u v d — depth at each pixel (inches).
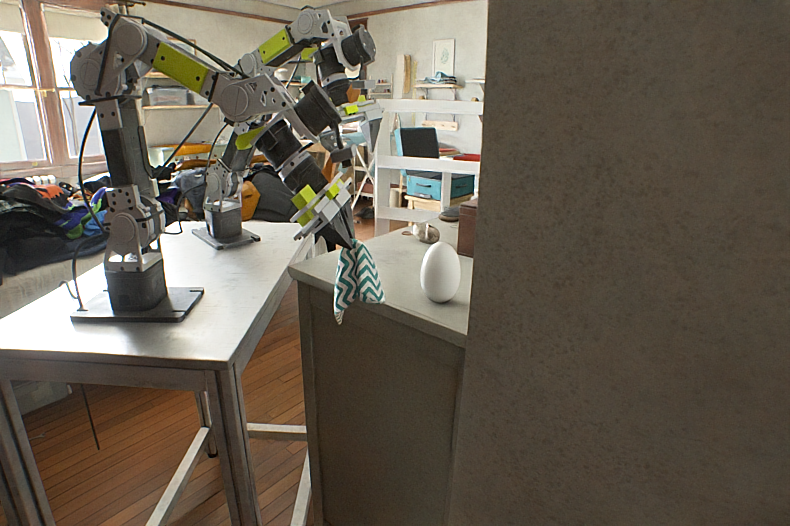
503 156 17.42
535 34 15.44
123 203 25.17
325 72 34.03
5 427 24.72
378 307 30.15
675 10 12.39
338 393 36.85
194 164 102.38
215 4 199.00
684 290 13.95
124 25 22.15
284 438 58.80
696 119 12.69
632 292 15.15
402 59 201.16
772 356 12.58
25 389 62.88
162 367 23.21
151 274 27.20
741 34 11.49
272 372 81.91
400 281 33.55
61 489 52.27
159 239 28.76
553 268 17.02
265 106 23.93
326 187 25.86
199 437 56.07
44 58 148.95
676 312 14.25
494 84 16.97
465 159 168.19
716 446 14.13
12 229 60.17
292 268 35.82
